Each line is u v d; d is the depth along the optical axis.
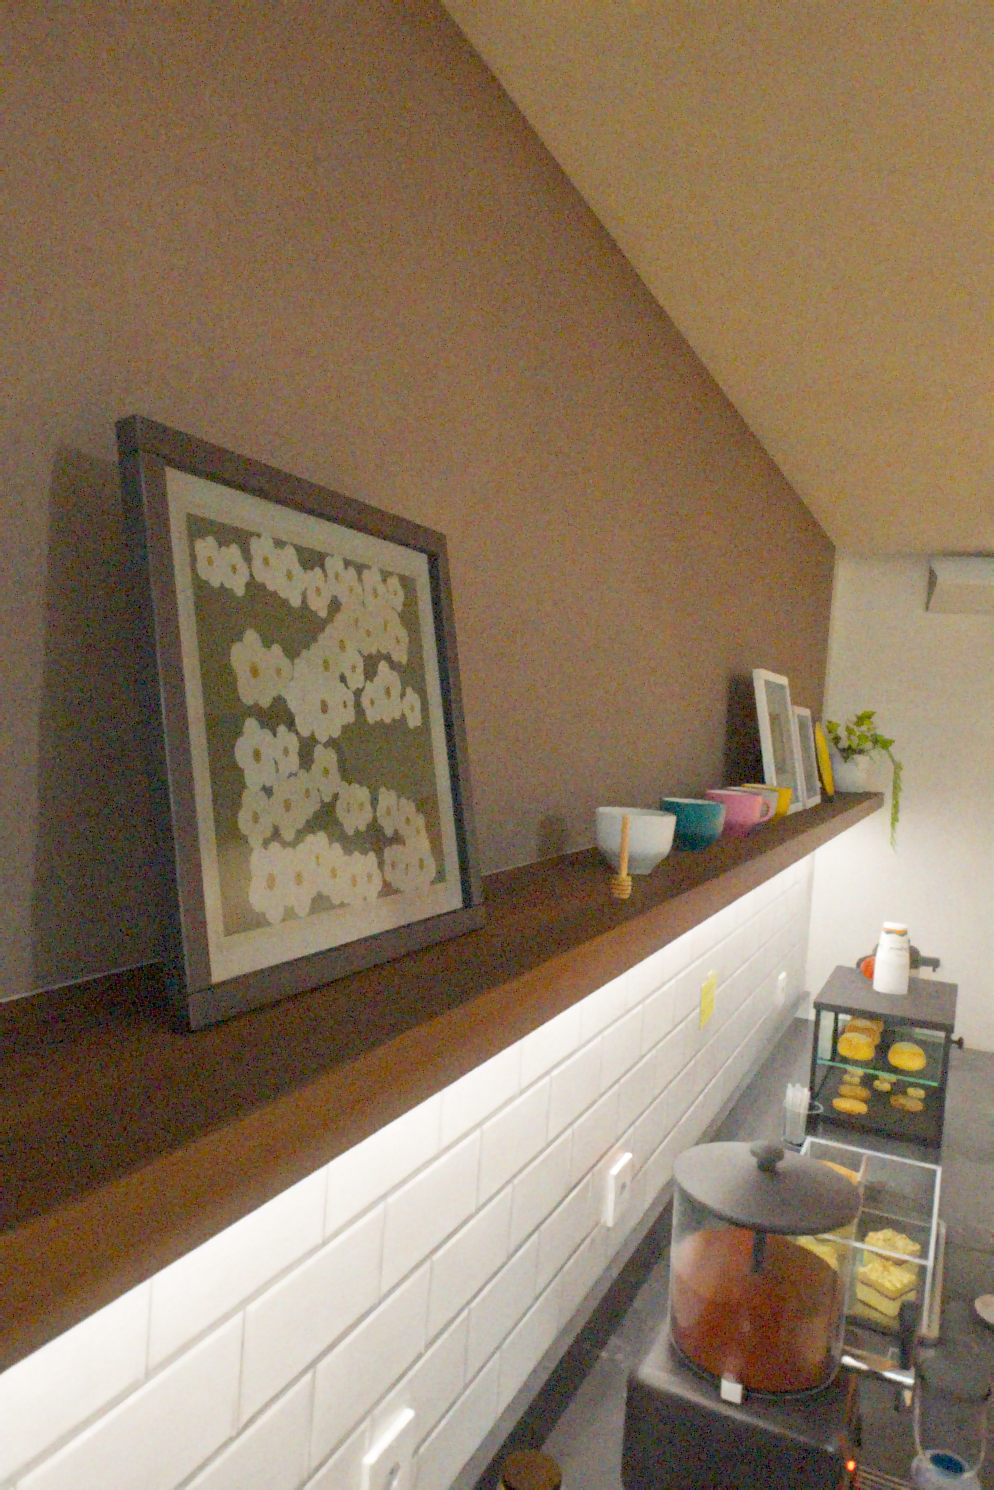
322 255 0.748
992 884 3.284
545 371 1.122
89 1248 0.347
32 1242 0.325
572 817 1.305
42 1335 0.332
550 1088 1.310
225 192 0.652
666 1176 1.897
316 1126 0.466
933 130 1.002
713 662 1.916
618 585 1.396
